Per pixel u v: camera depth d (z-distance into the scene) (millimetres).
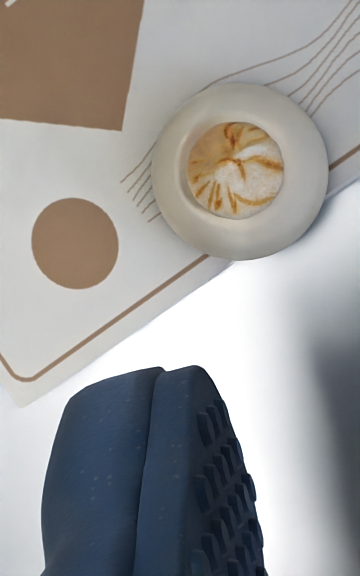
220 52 175
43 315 186
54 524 82
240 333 187
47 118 181
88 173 181
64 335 186
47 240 184
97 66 179
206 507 79
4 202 184
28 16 179
